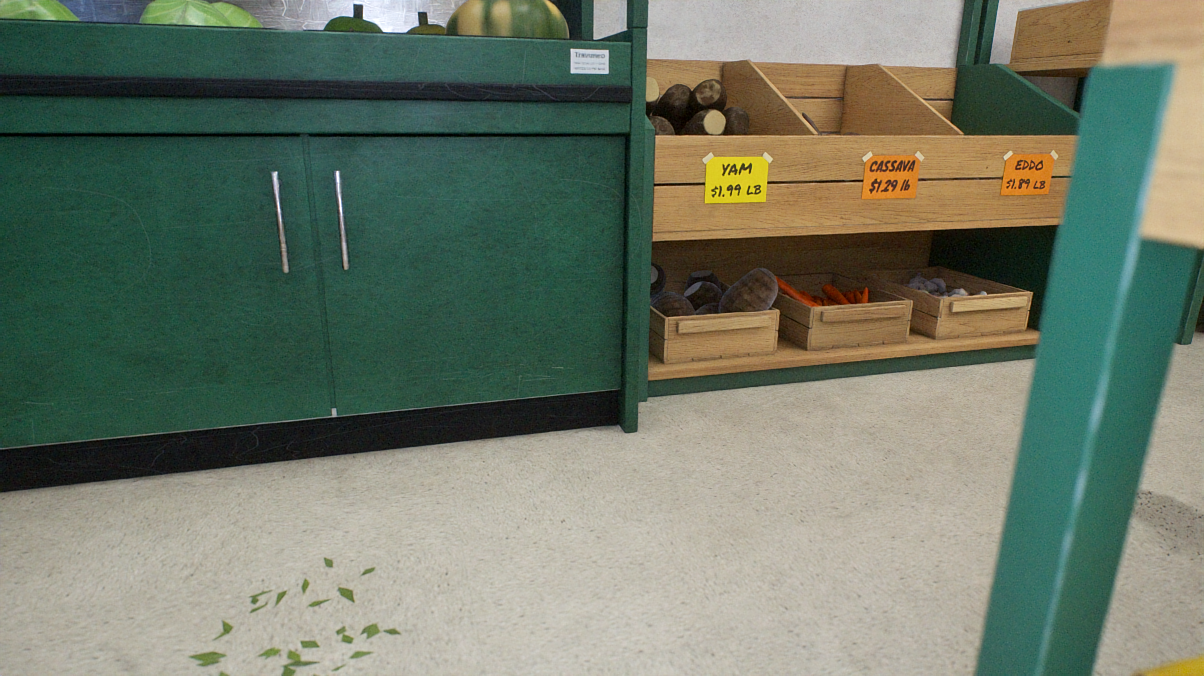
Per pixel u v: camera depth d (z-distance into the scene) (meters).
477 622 0.982
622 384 1.548
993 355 2.019
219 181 1.230
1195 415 1.683
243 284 1.286
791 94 2.172
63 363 1.243
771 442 1.525
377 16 1.808
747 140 1.617
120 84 1.124
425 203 1.332
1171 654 0.935
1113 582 0.424
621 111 1.361
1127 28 0.353
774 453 1.476
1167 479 1.385
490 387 1.468
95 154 1.170
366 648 0.933
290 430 1.410
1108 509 0.405
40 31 1.088
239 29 1.158
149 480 1.347
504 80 1.289
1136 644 0.952
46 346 1.228
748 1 2.078
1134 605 1.028
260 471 1.384
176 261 1.246
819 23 2.155
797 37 2.148
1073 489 0.398
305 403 1.375
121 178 1.189
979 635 0.966
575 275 1.450
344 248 1.274
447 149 1.316
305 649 0.930
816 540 1.177
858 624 0.985
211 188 1.229
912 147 1.737
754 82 1.922
